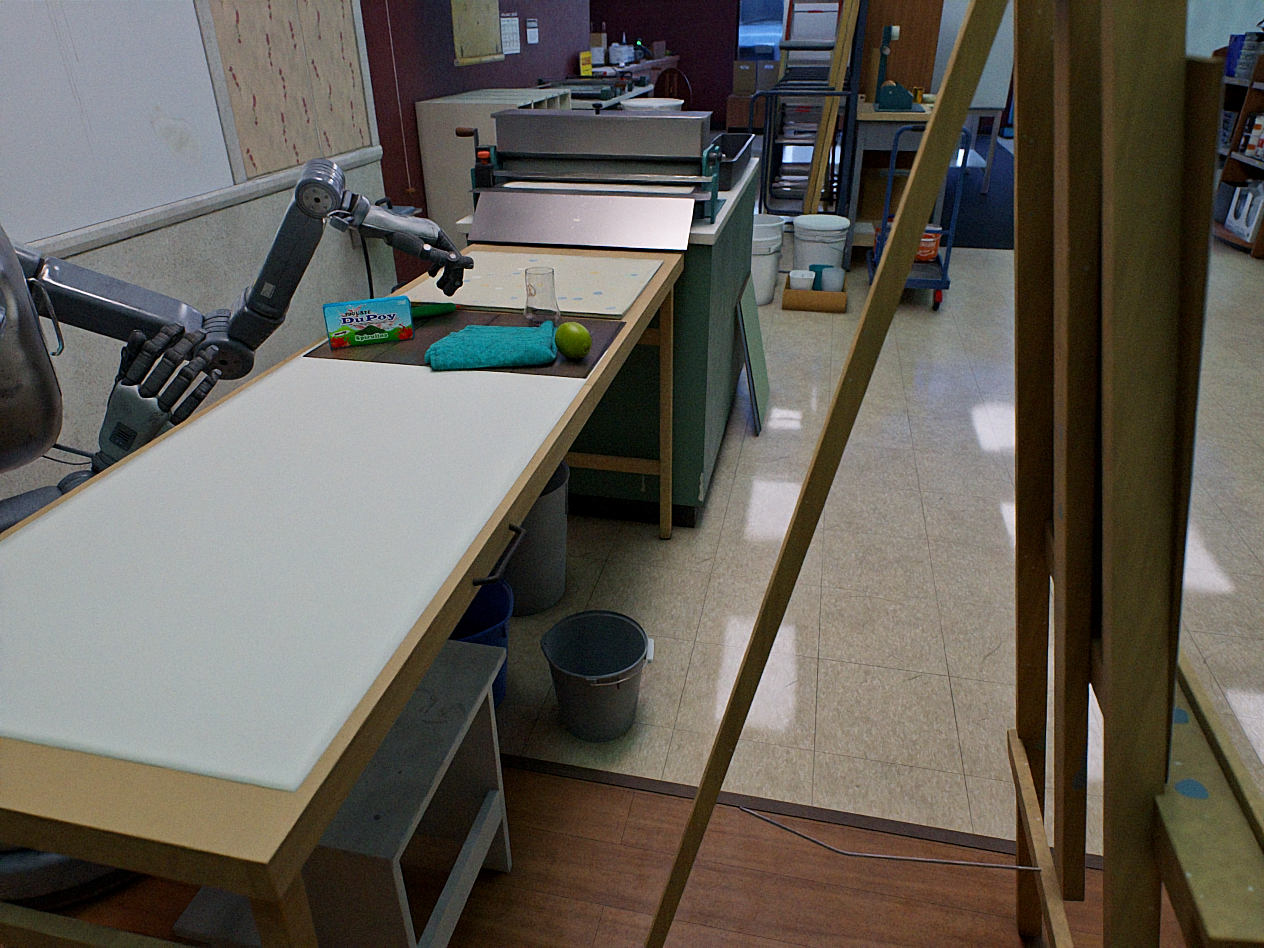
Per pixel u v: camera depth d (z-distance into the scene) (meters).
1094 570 0.796
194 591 0.880
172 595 0.874
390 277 4.224
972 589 2.313
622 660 1.927
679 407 2.396
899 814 1.664
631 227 2.152
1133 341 0.524
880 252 4.345
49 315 1.565
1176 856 0.596
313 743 0.694
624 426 2.464
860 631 2.159
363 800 1.087
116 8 2.481
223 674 0.768
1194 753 0.665
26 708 0.732
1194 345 0.496
